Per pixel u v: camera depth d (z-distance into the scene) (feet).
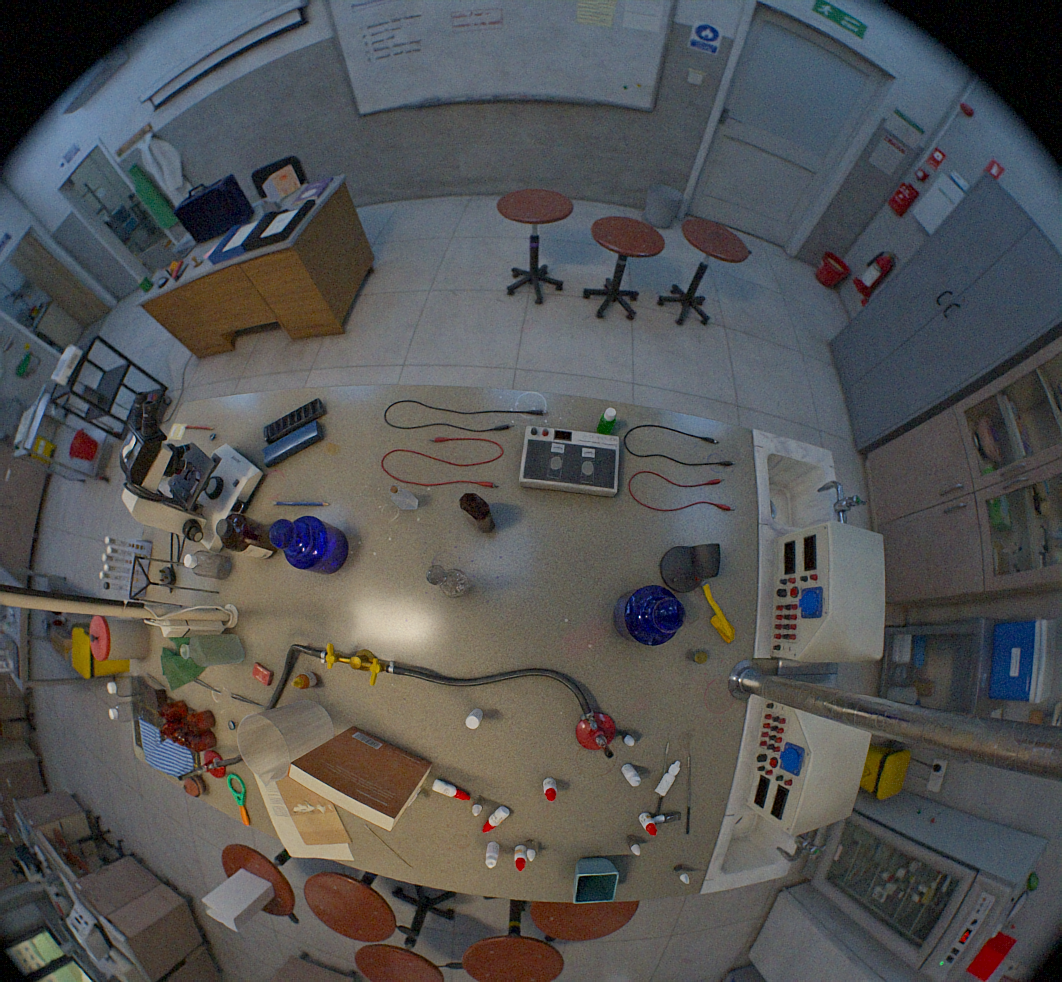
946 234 1.875
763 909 4.266
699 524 2.575
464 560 2.527
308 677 2.266
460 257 6.355
